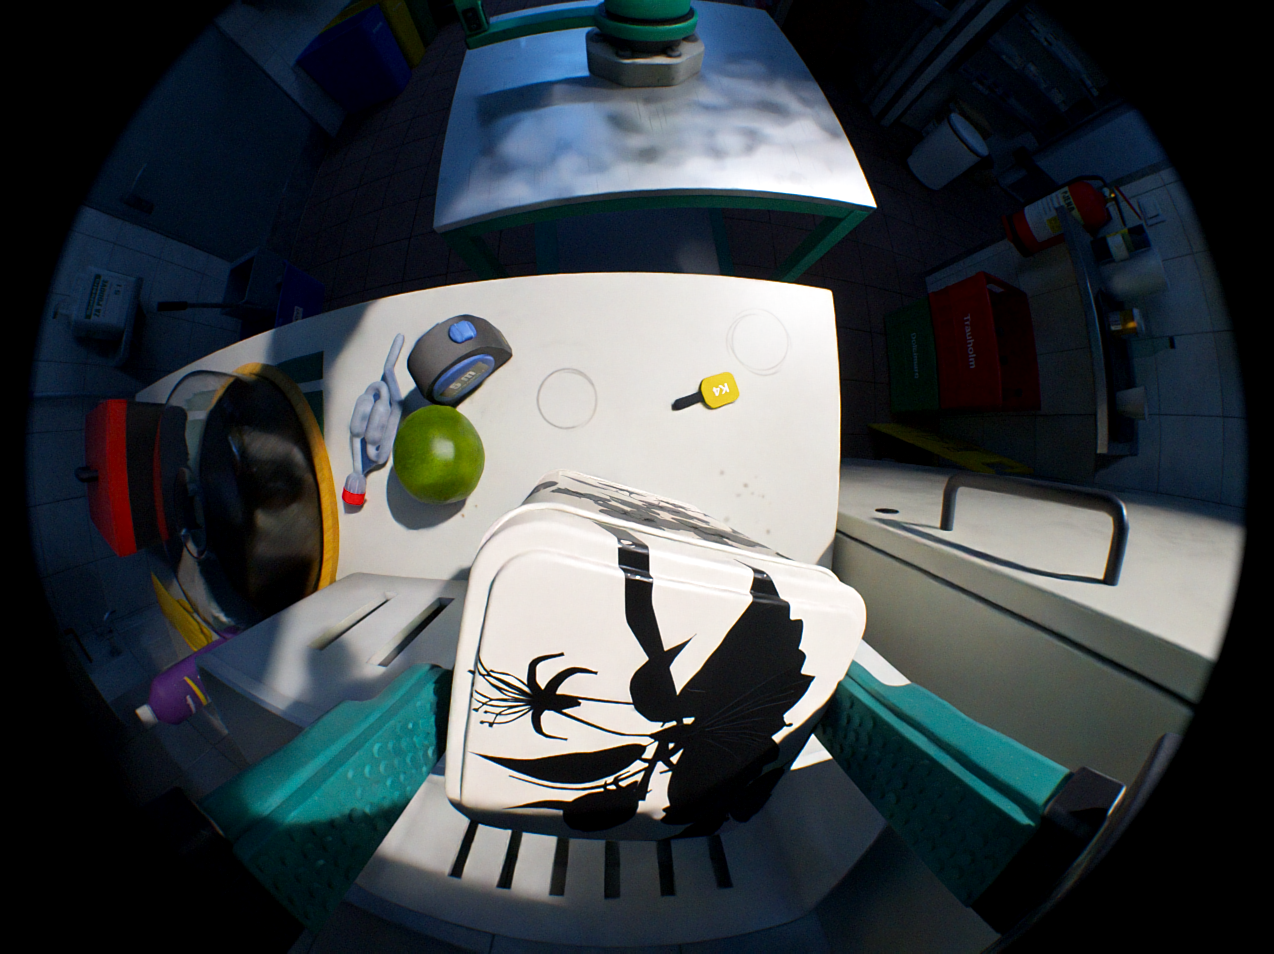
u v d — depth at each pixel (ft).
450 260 3.658
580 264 2.714
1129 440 0.988
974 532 0.651
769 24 1.022
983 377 2.387
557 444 0.927
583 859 0.729
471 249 1.328
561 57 1.030
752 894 0.532
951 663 0.485
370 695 0.401
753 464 0.948
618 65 0.938
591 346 0.913
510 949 0.371
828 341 0.932
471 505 0.929
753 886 0.564
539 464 0.928
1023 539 0.530
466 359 0.723
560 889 0.712
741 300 0.917
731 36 1.035
